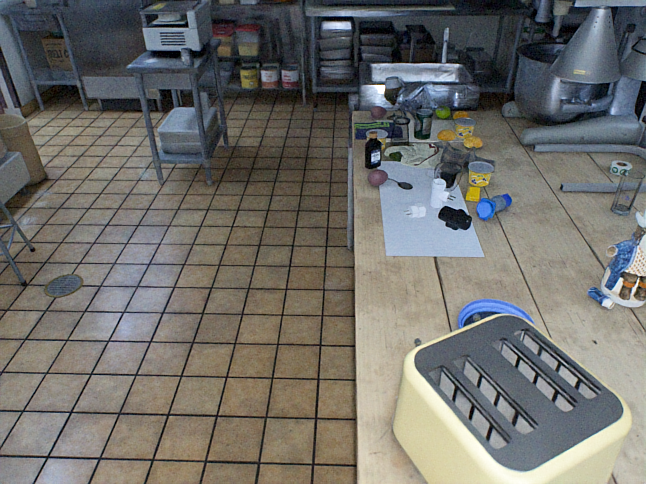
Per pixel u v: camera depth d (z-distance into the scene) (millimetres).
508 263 1484
